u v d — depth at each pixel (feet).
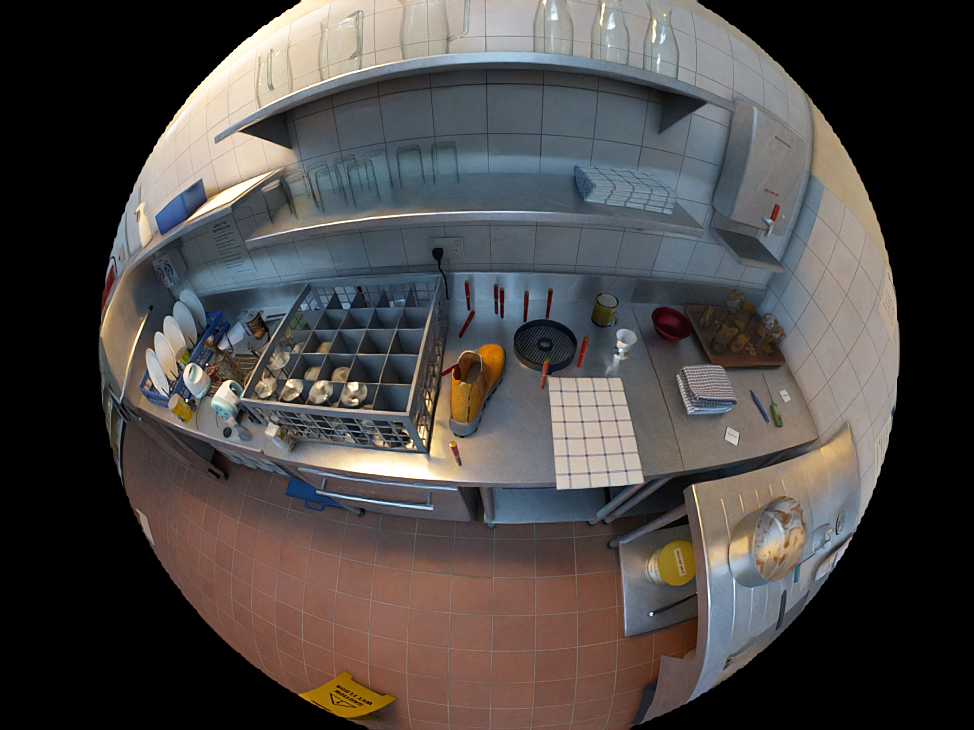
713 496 2.146
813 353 2.565
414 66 1.290
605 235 3.203
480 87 2.095
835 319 2.118
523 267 3.570
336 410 2.060
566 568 4.157
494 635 3.420
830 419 2.133
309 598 3.502
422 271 3.623
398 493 3.128
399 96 2.115
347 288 3.731
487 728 1.902
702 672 0.924
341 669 2.583
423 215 2.090
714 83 1.686
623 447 2.523
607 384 2.964
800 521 1.502
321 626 3.165
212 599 2.525
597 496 4.367
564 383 2.977
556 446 2.552
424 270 3.613
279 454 2.440
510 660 3.099
